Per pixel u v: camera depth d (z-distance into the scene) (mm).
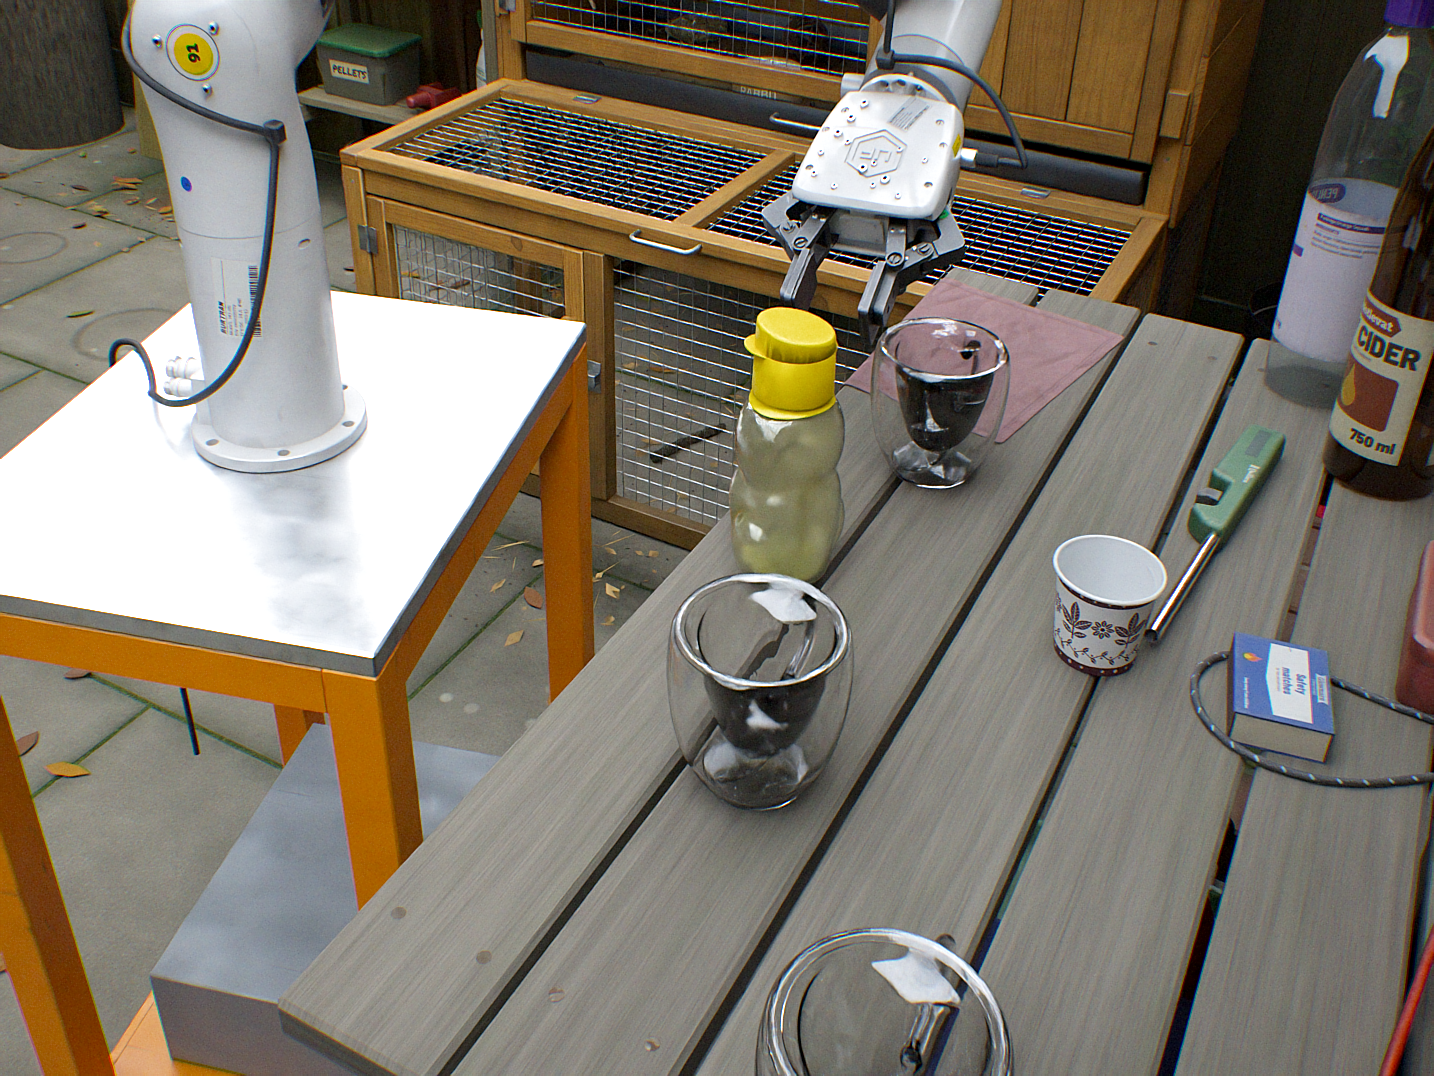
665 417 2562
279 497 937
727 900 660
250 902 1190
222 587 854
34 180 3449
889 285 877
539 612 2072
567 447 1190
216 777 1774
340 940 635
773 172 2174
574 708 769
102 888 1622
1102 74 1990
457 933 640
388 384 1071
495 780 722
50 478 949
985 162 923
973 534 920
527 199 2044
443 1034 596
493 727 1864
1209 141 2152
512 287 3009
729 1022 607
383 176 2172
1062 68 2014
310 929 1168
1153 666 812
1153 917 659
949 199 922
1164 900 667
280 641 815
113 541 891
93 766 1785
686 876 672
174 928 1577
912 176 894
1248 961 639
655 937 641
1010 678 800
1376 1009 619
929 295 1222
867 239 920
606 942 638
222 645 826
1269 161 2518
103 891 1618
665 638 822
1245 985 628
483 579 2137
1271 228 2563
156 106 854
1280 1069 593
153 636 835
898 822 705
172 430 1006
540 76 2484
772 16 2730
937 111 922
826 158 917
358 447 993
